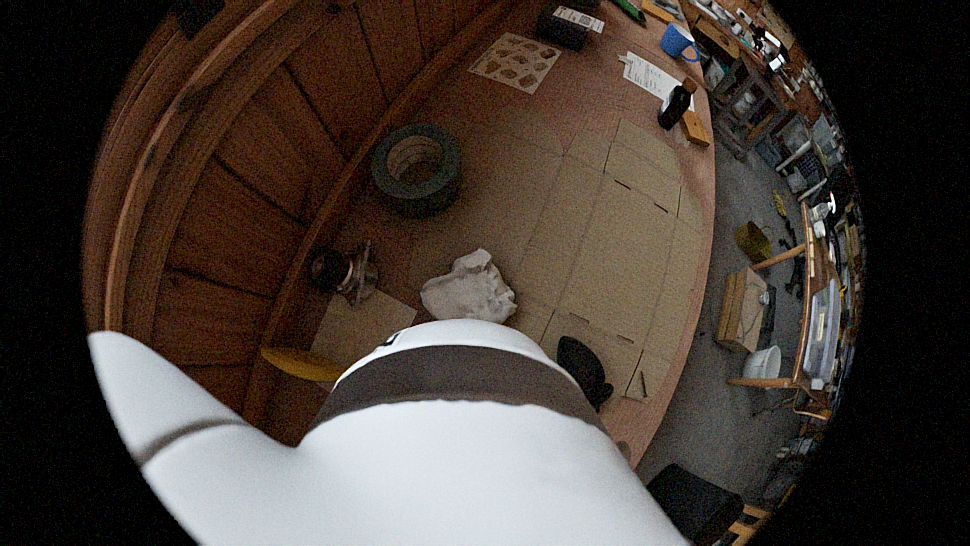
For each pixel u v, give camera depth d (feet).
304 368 1.001
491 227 1.440
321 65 0.807
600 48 1.802
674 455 3.489
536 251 1.414
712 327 3.973
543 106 1.623
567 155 1.533
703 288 1.371
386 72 1.204
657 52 1.858
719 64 4.154
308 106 0.878
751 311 3.357
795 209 4.637
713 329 4.000
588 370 1.099
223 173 0.641
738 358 3.831
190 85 0.300
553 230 1.436
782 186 4.793
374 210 1.476
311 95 0.859
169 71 0.240
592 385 1.088
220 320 0.823
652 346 1.301
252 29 0.372
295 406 1.246
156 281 0.431
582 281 1.380
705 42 4.370
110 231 0.219
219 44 0.333
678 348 1.301
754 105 3.723
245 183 0.769
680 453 3.484
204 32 0.275
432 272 1.395
